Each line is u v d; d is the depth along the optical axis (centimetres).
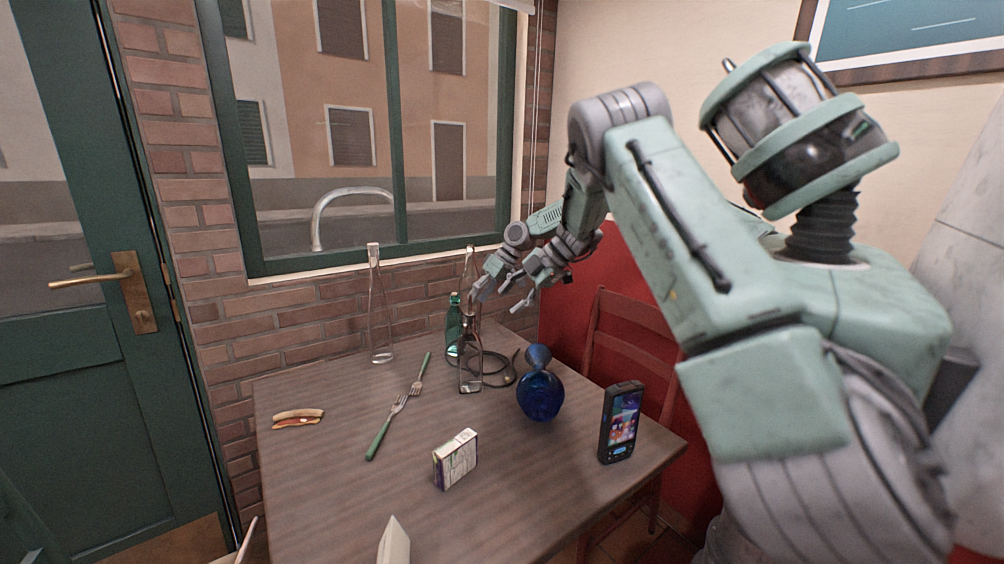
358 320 127.4
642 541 133.1
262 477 67.1
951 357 31.5
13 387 85.1
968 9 66.1
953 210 46.3
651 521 133.4
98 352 91.2
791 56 41.7
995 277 33.0
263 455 71.8
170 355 99.9
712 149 106.2
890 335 28.7
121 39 79.6
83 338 89.0
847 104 38.8
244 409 113.2
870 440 21.7
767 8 91.0
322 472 68.3
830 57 81.5
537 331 184.3
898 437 21.9
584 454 73.8
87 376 92.1
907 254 78.7
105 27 77.9
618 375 147.4
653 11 113.4
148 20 81.2
